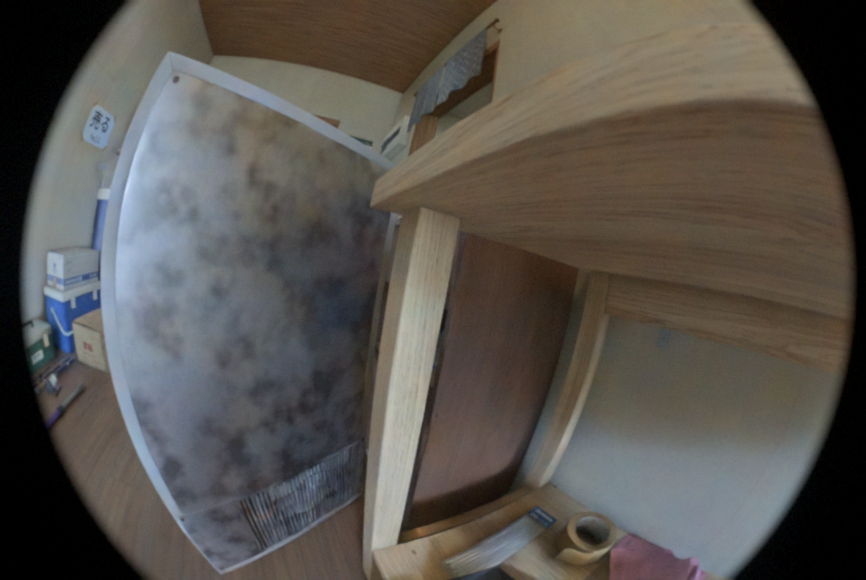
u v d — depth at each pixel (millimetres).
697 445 243
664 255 184
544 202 152
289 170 288
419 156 175
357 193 407
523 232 267
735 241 84
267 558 244
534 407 564
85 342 308
